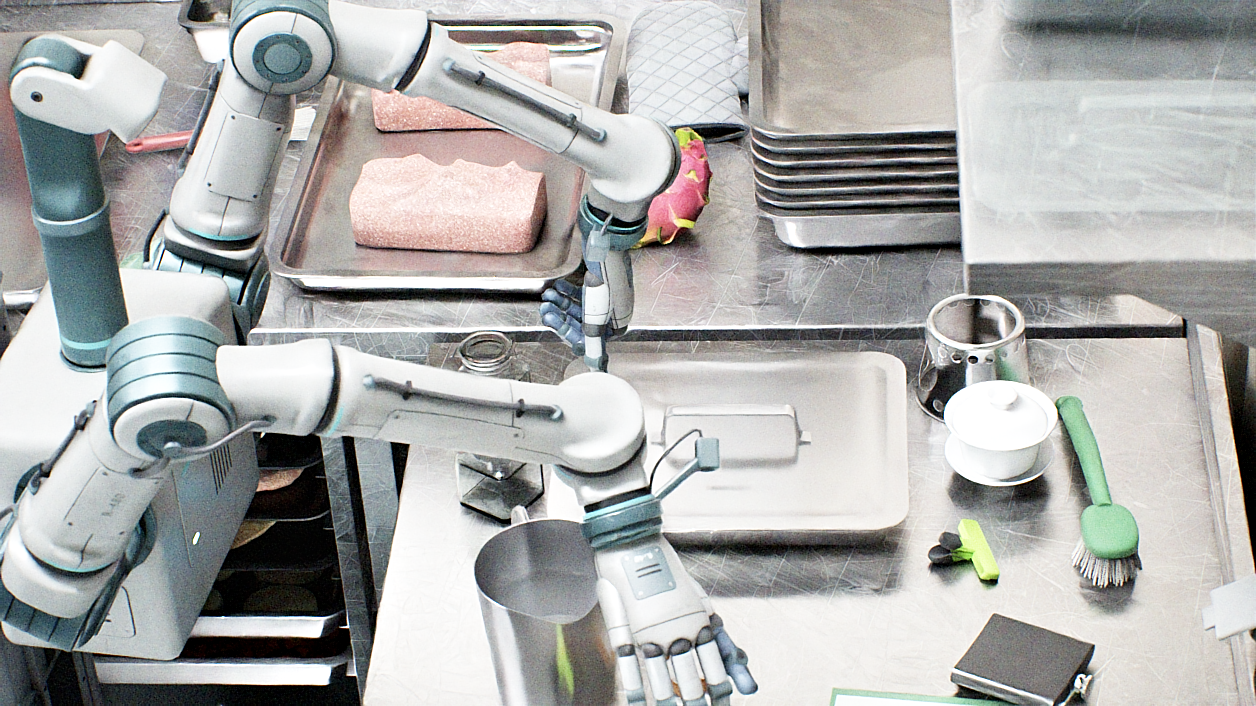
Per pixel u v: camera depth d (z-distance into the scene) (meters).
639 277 3.017
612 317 2.725
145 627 2.512
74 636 2.350
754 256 3.036
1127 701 2.478
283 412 2.173
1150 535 2.649
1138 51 2.076
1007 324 2.825
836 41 3.175
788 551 2.659
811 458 2.700
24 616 2.348
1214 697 2.475
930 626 2.568
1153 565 2.616
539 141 2.597
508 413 2.235
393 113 3.244
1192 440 2.755
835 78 3.113
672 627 2.250
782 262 3.024
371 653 2.580
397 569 2.668
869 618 2.581
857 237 3.011
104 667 3.504
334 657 3.465
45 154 2.363
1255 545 2.743
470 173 3.092
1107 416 2.791
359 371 2.183
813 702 2.499
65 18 3.520
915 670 2.524
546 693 2.465
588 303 2.710
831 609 2.593
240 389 2.156
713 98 3.239
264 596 3.514
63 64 2.319
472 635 2.591
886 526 2.615
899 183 2.953
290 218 3.068
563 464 2.278
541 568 2.530
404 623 2.609
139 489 2.231
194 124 3.305
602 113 2.618
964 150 1.983
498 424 2.233
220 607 3.507
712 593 2.619
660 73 3.279
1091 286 1.886
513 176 3.086
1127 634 2.545
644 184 2.621
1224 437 2.660
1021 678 2.476
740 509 2.647
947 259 3.013
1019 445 2.665
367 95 3.326
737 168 3.170
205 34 3.375
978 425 2.675
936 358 2.771
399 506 2.741
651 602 2.257
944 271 2.996
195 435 2.150
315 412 2.170
